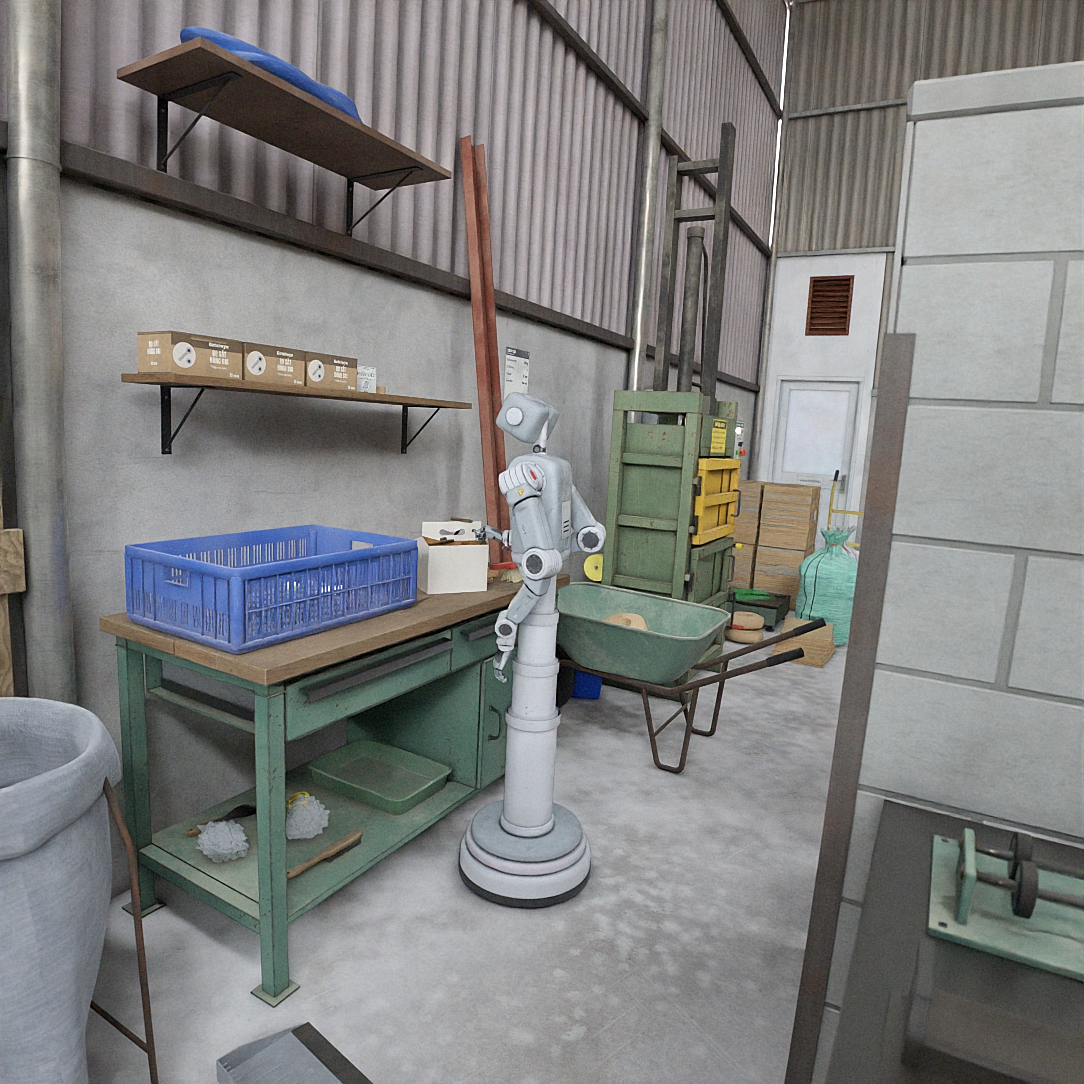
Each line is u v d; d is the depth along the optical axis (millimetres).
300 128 1902
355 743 2454
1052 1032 600
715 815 2582
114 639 1863
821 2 6795
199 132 1905
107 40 1669
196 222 1916
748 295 6812
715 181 5648
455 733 2318
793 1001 1707
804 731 3392
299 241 2185
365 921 1920
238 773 2270
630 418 4515
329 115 1813
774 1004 1696
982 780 1036
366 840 1975
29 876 1085
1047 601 973
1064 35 5899
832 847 1152
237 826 1999
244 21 1960
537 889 2003
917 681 1067
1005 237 953
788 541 5836
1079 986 702
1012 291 956
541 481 1929
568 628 3015
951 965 732
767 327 7308
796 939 1933
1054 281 933
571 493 2079
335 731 2637
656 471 3664
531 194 3386
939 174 983
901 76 6556
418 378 2804
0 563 1519
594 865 2241
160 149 1747
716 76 5352
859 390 7030
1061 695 975
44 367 1537
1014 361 964
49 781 1100
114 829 1918
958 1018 628
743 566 6034
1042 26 5952
